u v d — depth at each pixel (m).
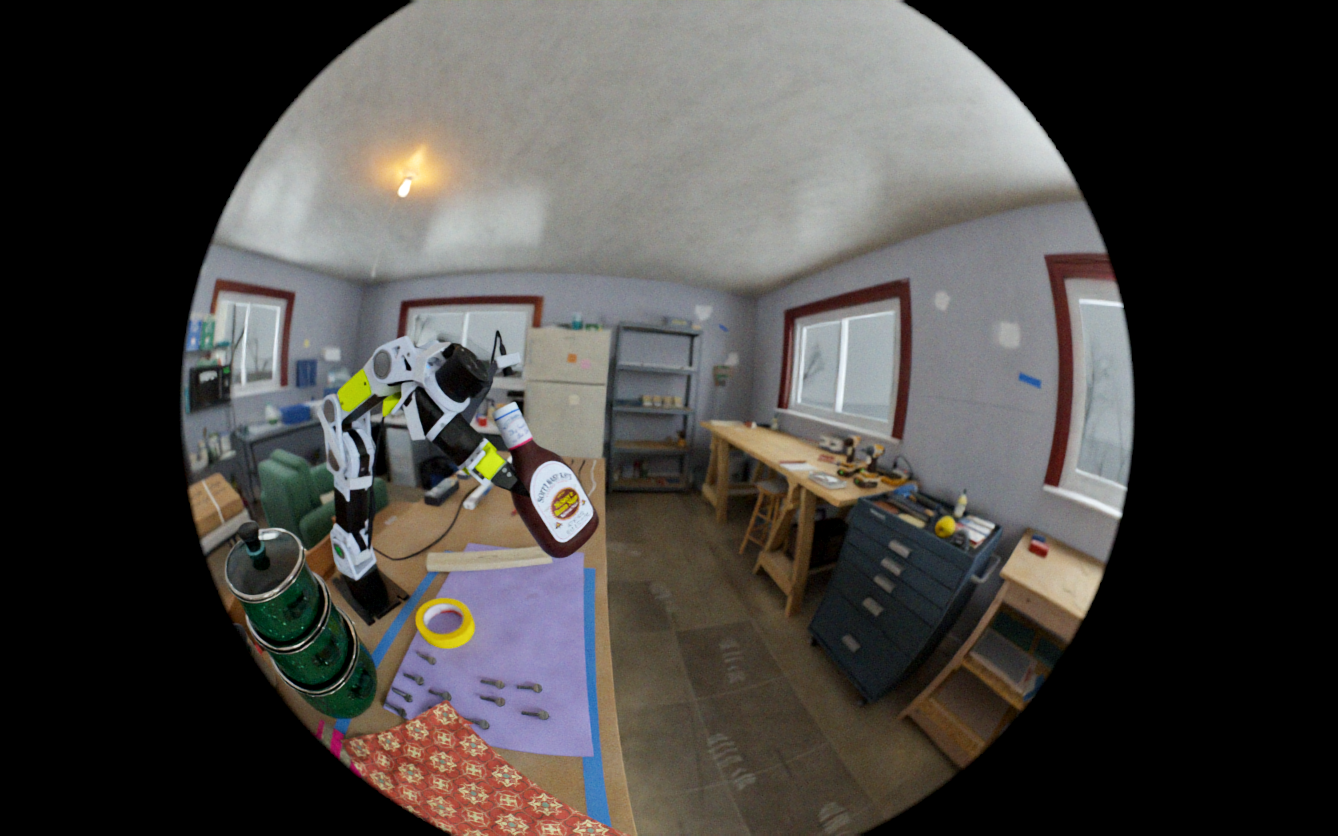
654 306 3.251
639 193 1.439
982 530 0.524
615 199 1.514
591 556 0.659
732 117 0.746
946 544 0.537
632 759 0.486
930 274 1.117
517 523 0.756
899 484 1.200
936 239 1.000
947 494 1.019
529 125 0.780
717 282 3.059
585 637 0.398
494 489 0.951
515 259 2.509
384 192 0.897
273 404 1.104
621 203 1.563
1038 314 0.431
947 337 1.068
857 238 1.473
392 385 0.268
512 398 2.748
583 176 1.250
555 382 2.412
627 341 3.253
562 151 1.010
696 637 1.204
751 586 1.635
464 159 0.904
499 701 0.217
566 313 3.095
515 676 0.276
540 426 2.417
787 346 2.792
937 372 1.158
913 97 0.268
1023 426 0.578
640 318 3.243
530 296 2.978
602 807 0.082
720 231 1.851
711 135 0.883
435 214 1.374
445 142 0.723
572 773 0.132
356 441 0.280
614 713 0.248
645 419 3.402
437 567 0.457
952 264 0.935
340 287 1.992
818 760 0.359
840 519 1.653
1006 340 0.668
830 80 0.397
